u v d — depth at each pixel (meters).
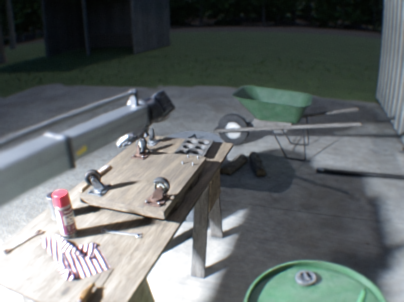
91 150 0.803
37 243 1.280
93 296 1.033
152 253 1.238
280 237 2.482
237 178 3.368
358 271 2.090
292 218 2.702
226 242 2.451
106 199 1.457
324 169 3.412
